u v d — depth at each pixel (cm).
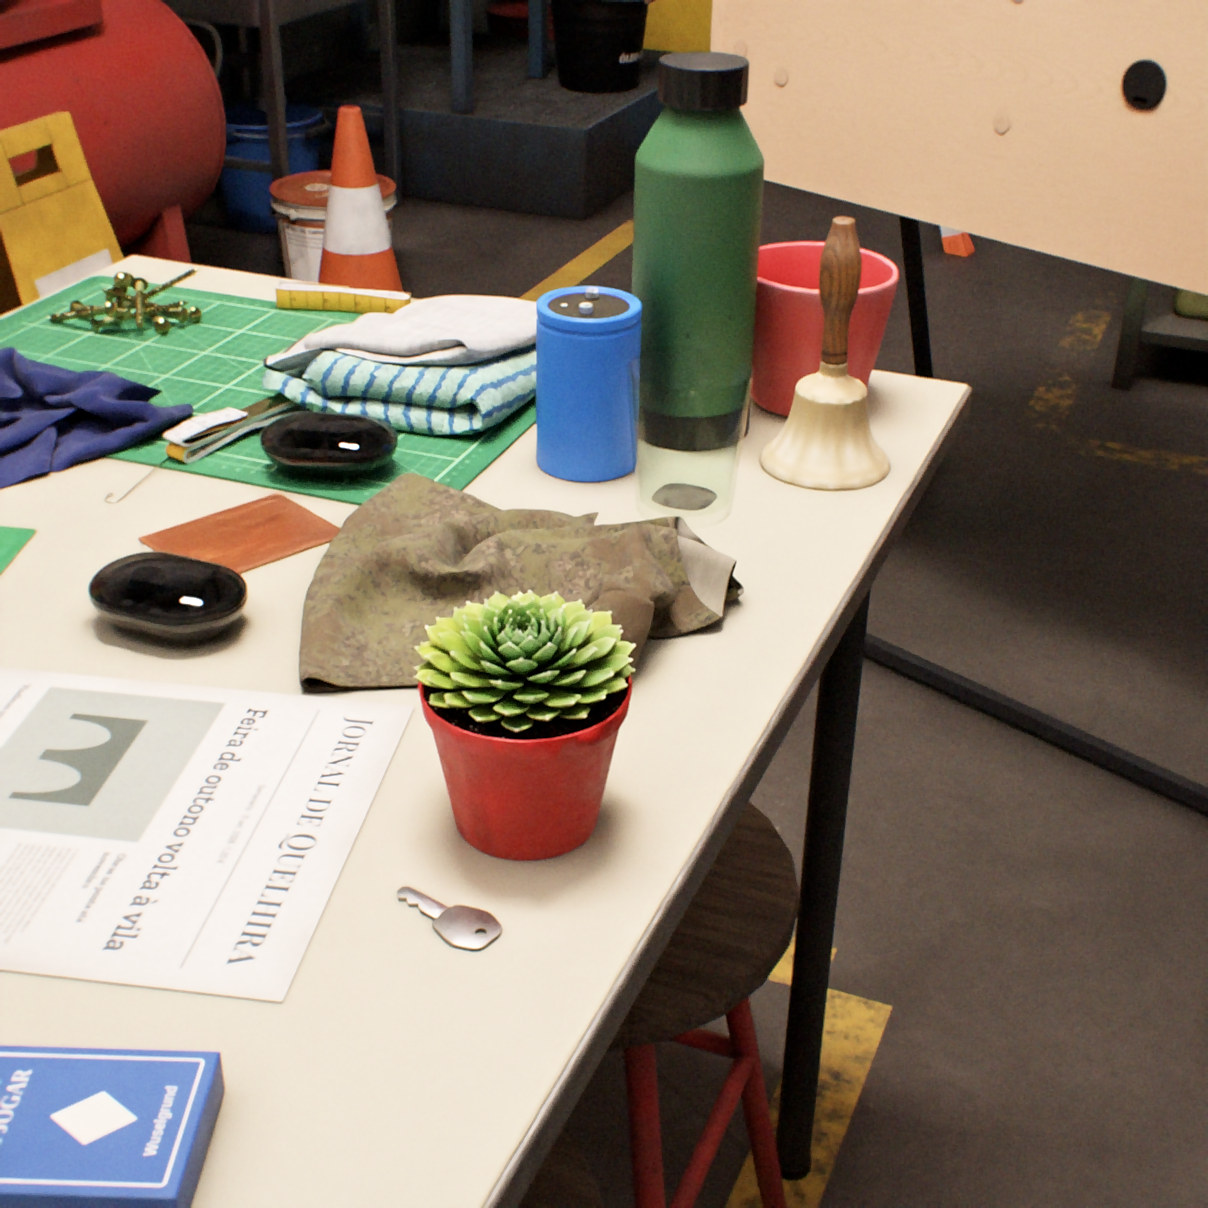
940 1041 167.2
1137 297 311.9
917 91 195.2
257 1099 59.6
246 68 421.1
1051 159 185.9
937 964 177.1
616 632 71.7
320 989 64.6
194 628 85.3
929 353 274.0
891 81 197.2
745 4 208.5
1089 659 232.6
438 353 109.8
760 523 100.5
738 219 102.9
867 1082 162.2
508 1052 61.8
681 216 102.3
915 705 221.5
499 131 410.5
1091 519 271.2
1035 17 181.6
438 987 64.8
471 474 105.3
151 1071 58.1
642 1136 112.4
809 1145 150.6
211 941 66.7
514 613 71.0
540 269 378.9
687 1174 122.8
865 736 214.9
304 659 83.8
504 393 110.3
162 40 315.2
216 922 67.7
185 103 316.5
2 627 88.3
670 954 110.3
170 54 315.2
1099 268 386.2
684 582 90.6
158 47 313.4
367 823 73.9
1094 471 287.6
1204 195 174.8
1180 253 178.8
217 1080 58.6
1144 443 298.4
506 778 68.6
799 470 105.1
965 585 250.9
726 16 211.3
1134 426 305.1
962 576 253.4
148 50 310.9
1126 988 174.4
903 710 220.4
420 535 92.3
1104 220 183.8
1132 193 180.4
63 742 78.7
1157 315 322.1
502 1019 63.3
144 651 86.4
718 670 85.7
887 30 195.3
